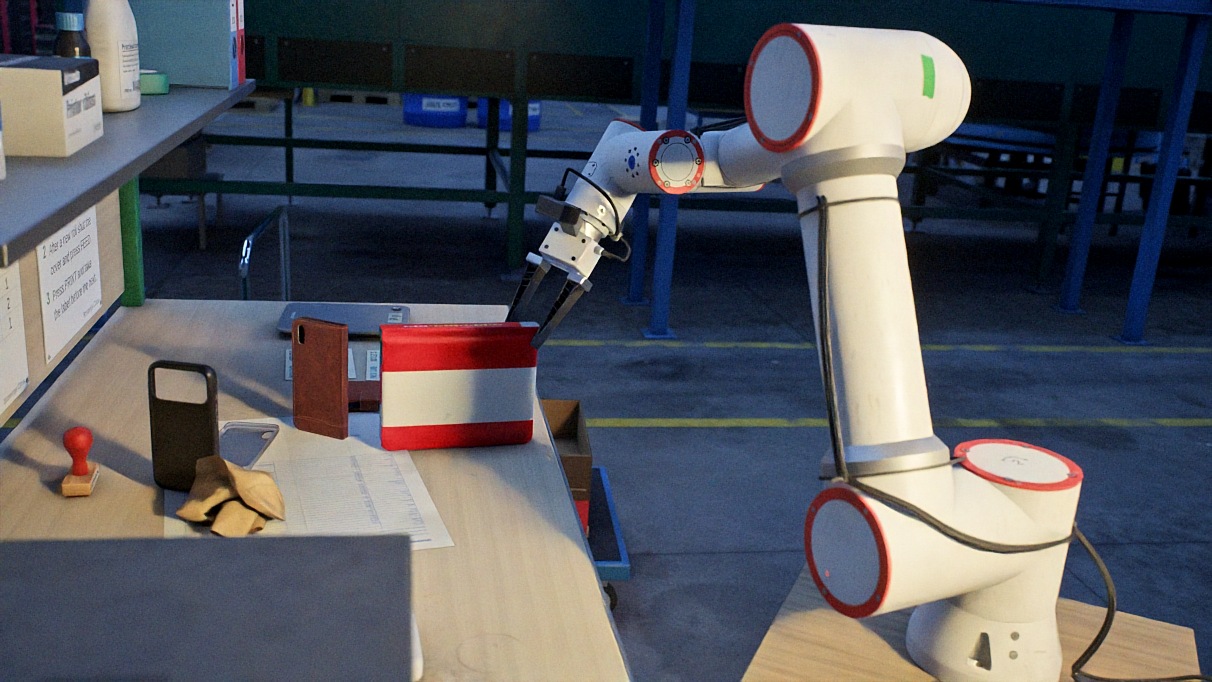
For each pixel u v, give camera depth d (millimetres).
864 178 1005
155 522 1234
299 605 583
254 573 611
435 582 1150
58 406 1535
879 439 988
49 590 581
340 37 5486
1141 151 8523
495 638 1058
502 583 1157
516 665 1018
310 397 1488
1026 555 1026
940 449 993
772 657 1104
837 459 985
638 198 5574
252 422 1524
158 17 1705
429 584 1145
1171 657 1153
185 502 1235
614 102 5806
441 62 5605
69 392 1588
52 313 1566
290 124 7417
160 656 532
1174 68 6277
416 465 1426
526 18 5606
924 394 1011
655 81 5414
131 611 567
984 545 983
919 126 1051
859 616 986
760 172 1369
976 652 1073
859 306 998
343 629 564
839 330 1007
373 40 5515
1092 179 5961
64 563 608
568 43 5678
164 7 1702
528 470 1434
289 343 1865
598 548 2799
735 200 6079
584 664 1026
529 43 5645
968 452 1087
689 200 6032
